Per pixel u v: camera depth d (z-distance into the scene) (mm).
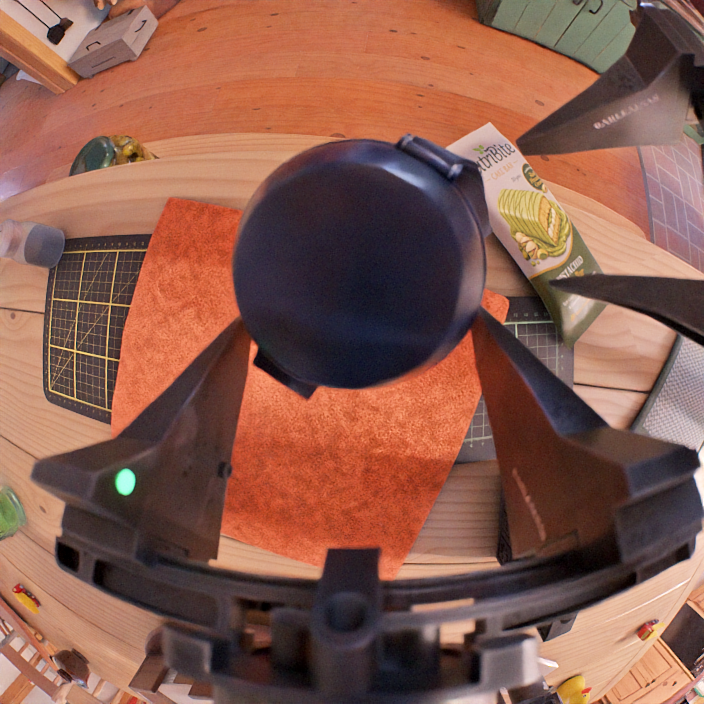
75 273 253
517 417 82
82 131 968
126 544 53
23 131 960
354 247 77
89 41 715
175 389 83
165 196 249
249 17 914
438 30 908
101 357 258
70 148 975
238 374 106
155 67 940
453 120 950
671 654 605
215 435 93
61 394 263
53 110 952
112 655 309
